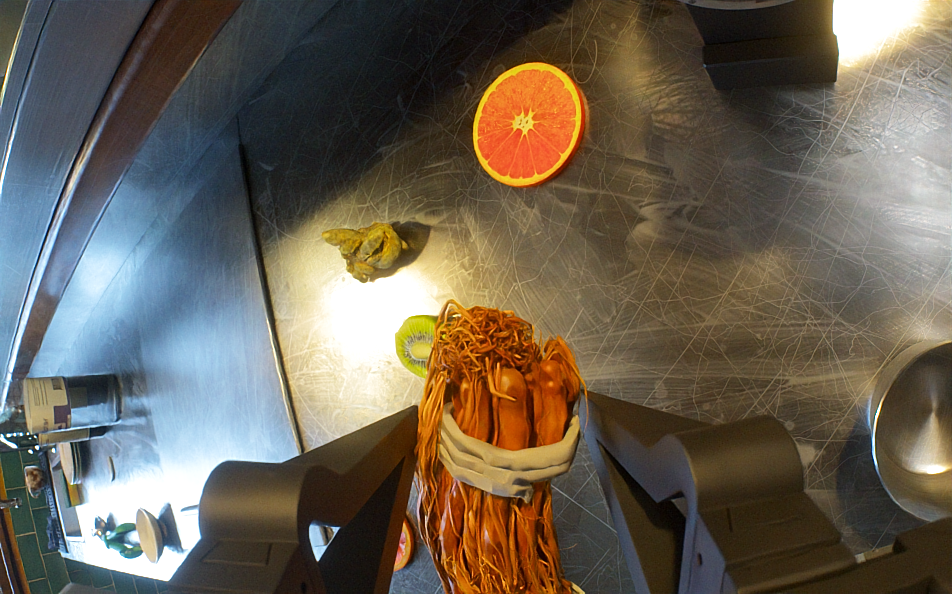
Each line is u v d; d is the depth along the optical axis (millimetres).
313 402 429
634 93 271
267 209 474
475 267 332
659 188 264
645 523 109
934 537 54
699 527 72
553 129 294
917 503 157
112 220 611
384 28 386
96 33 241
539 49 306
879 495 195
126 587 1873
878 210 200
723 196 245
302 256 439
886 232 198
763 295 233
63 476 1004
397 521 123
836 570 56
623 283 276
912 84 187
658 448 88
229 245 505
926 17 178
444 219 347
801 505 68
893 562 53
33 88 251
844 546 59
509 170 311
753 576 58
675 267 259
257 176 487
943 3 171
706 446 77
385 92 383
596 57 284
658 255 265
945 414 178
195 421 557
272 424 457
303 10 418
